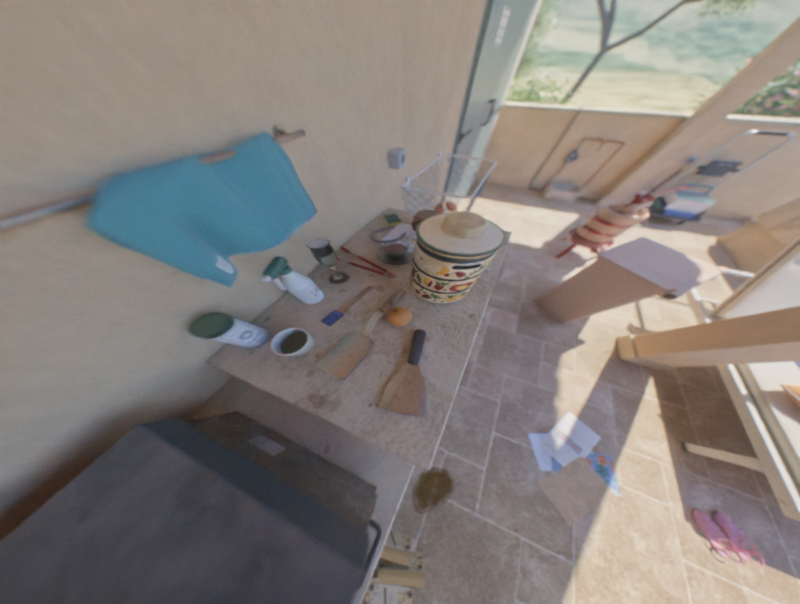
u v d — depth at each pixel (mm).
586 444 1024
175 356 411
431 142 1025
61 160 214
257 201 362
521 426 1075
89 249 256
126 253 285
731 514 872
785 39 1351
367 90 521
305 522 261
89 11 192
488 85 1340
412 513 872
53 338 264
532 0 1314
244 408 520
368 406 412
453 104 1044
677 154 1986
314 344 498
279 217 406
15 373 251
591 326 1466
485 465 974
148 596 217
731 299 1155
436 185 1453
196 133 290
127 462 287
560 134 2285
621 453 1004
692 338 1020
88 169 230
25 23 172
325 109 445
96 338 299
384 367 462
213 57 271
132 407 385
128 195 230
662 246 1084
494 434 1052
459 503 891
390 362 470
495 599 736
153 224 249
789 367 954
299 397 422
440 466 971
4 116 181
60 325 264
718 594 744
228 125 317
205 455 308
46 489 330
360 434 382
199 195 280
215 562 231
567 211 2515
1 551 236
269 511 257
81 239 247
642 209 1458
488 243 362
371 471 443
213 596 217
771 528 847
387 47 513
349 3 387
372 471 443
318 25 360
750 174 2049
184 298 376
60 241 235
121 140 239
